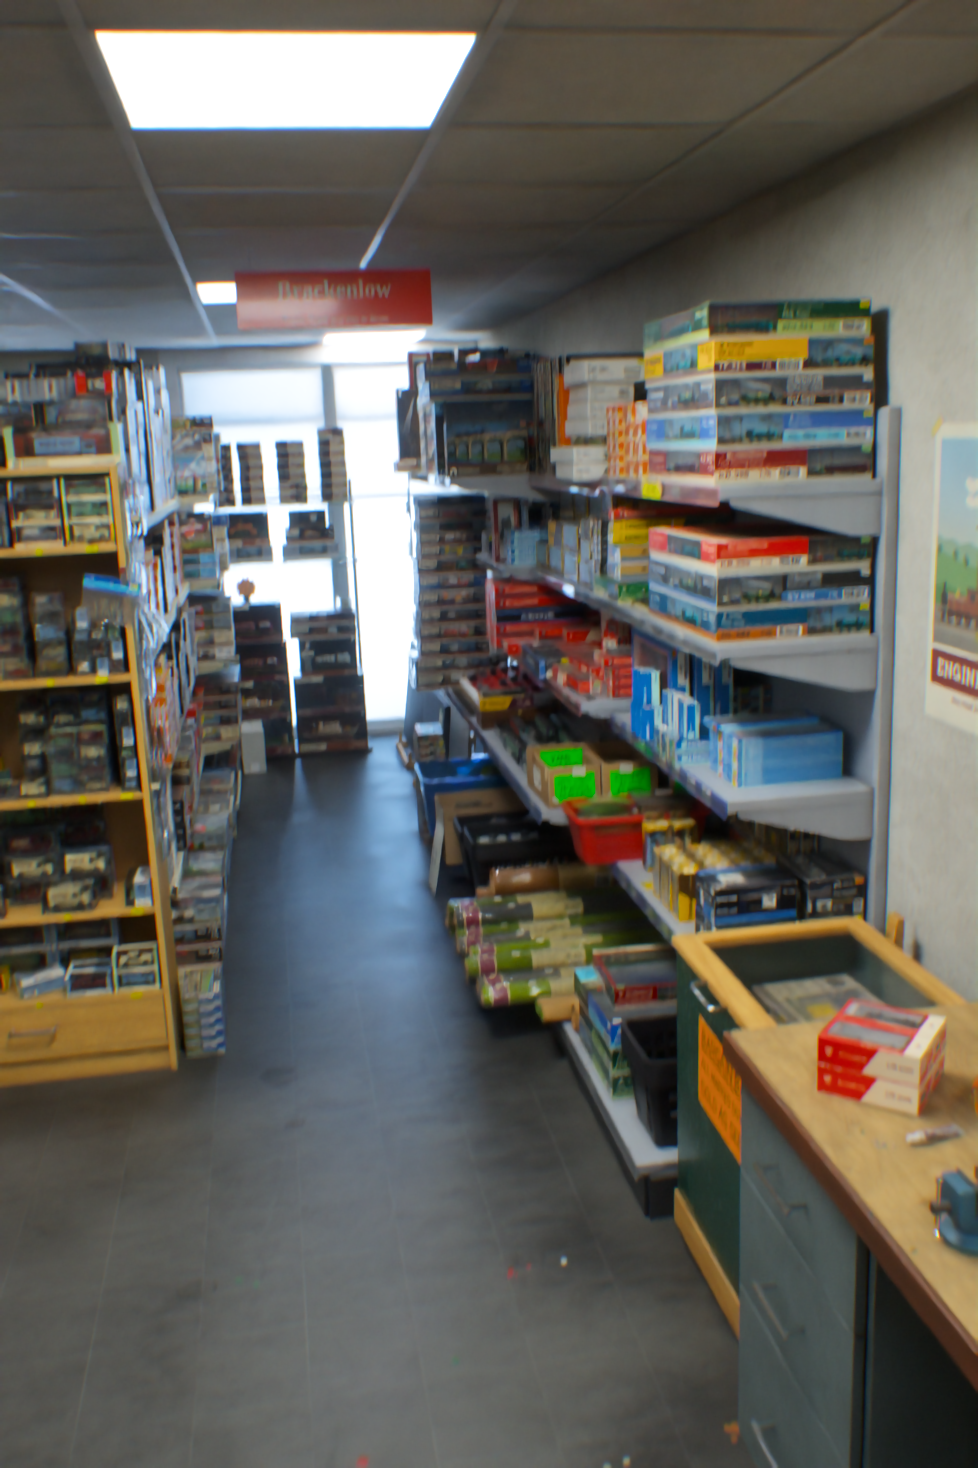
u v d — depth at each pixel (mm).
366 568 8121
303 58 2011
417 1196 3188
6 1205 3217
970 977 2625
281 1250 2994
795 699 3339
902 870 2885
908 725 2806
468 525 5668
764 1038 2086
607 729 4661
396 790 6914
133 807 3978
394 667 8286
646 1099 3108
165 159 2673
